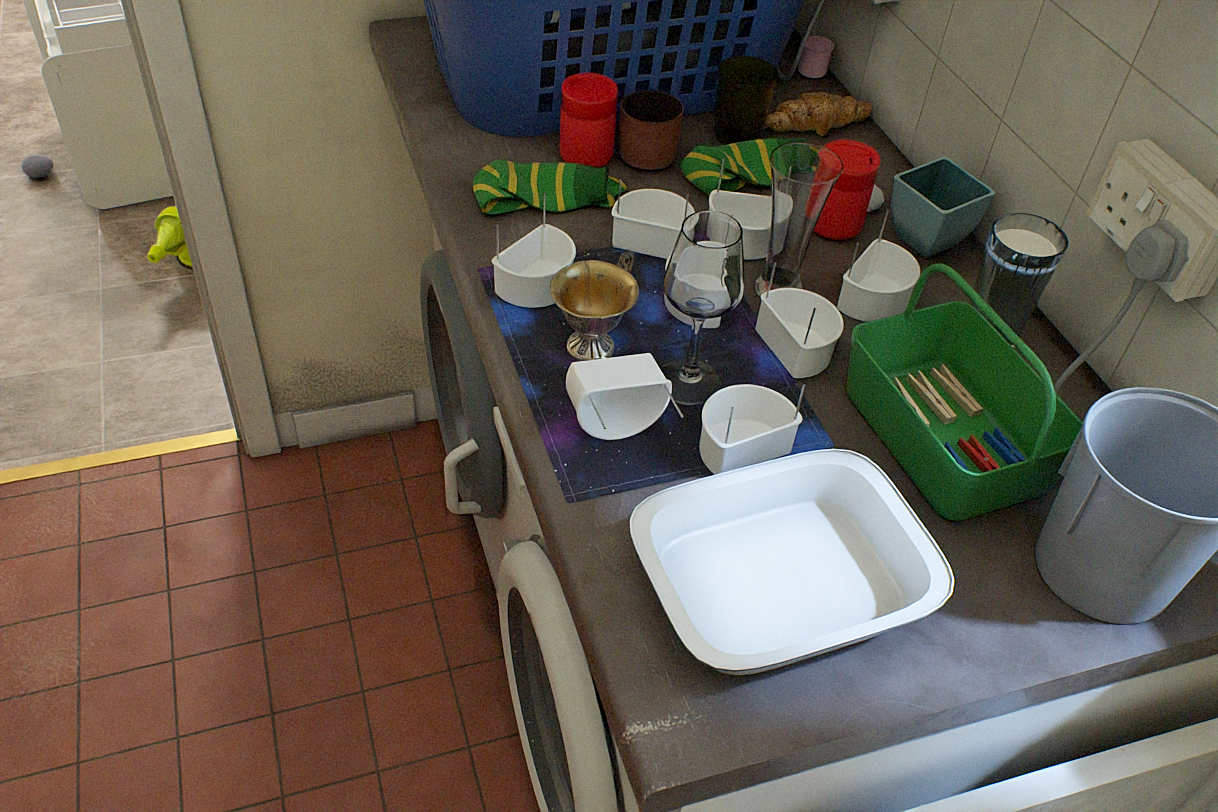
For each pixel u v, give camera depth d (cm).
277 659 198.8
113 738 187.1
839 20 165.6
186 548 214.3
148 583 208.4
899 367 123.9
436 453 234.4
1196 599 105.5
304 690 194.9
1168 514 90.4
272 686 195.1
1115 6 114.0
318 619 204.9
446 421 201.7
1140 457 105.0
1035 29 125.8
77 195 288.8
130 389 242.4
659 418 117.8
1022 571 106.6
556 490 110.4
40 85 323.4
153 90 172.2
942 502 108.8
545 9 138.0
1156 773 107.1
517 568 139.6
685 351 125.2
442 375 201.9
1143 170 109.4
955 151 144.0
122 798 180.2
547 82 163.3
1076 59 120.5
